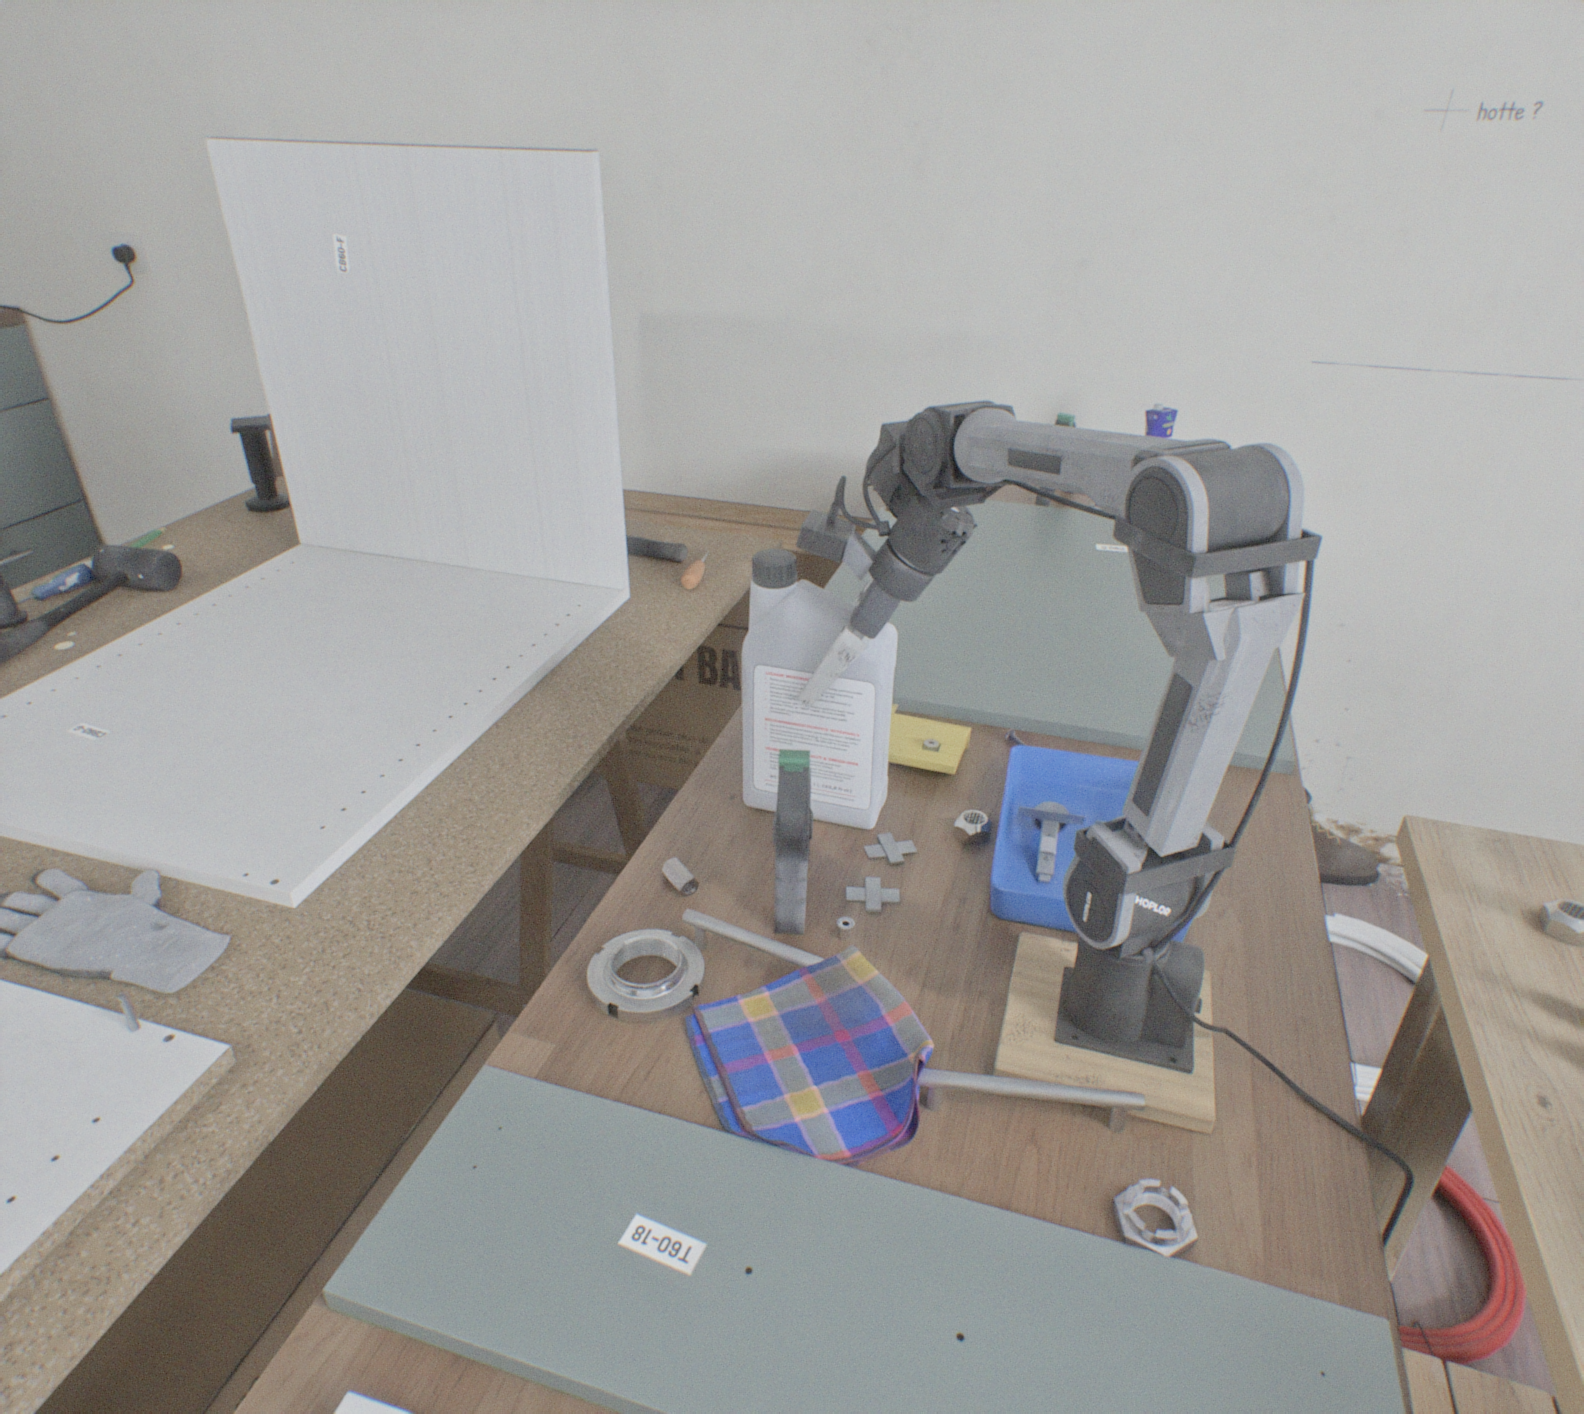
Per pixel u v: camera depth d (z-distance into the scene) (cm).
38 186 250.4
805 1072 79.5
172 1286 119.2
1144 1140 75.0
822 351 212.5
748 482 230.9
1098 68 176.3
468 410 149.0
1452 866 88.5
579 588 155.9
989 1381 59.3
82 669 133.7
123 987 89.8
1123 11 171.7
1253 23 167.4
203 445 272.1
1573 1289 57.7
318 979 90.7
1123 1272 64.8
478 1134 73.0
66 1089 78.6
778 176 199.5
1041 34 176.5
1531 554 190.7
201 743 119.1
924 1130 75.7
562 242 133.5
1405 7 161.2
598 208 130.7
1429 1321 143.0
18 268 263.4
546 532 154.7
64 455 283.7
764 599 97.7
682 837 104.8
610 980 85.9
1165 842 70.3
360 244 142.1
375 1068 145.4
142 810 108.2
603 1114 74.5
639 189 208.4
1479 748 209.7
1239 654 61.5
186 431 271.6
